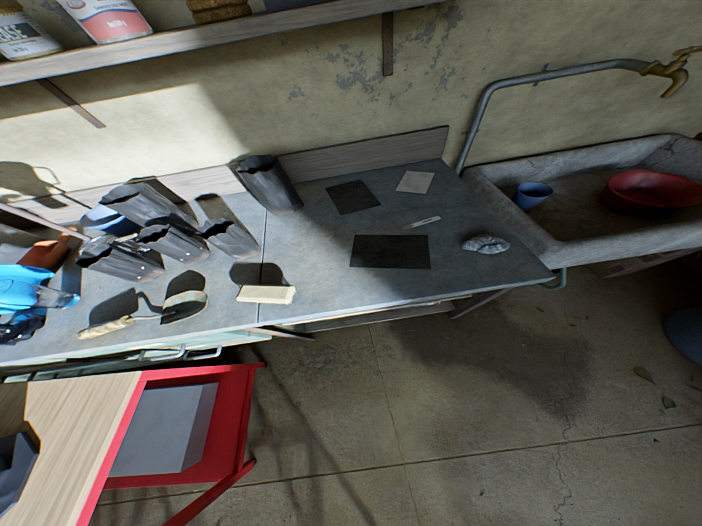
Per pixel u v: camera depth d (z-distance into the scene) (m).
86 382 0.552
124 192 0.629
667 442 0.801
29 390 0.557
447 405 0.946
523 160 0.898
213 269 0.631
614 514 0.716
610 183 0.879
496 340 1.082
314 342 1.186
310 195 0.801
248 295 0.512
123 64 0.504
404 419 0.934
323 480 0.848
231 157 0.755
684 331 0.943
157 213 0.626
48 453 0.466
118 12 0.347
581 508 0.732
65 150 0.659
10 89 0.517
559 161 0.915
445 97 0.669
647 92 0.744
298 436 0.942
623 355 0.981
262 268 0.611
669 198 0.828
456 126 0.763
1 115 0.560
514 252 0.542
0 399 0.552
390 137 0.740
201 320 0.531
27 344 0.549
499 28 0.537
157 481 0.802
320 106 0.644
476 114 0.693
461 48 0.563
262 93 0.594
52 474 0.443
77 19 0.347
